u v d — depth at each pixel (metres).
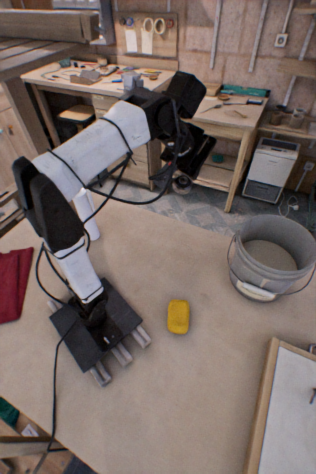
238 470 0.489
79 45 0.521
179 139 0.466
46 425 0.549
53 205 0.326
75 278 0.478
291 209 2.194
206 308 0.719
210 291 0.755
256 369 0.608
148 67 2.169
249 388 0.581
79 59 2.423
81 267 0.473
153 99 0.370
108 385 0.596
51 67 2.313
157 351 0.644
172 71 2.090
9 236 0.942
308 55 1.651
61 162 0.326
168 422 0.544
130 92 0.395
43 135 0.794
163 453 0.510
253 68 1.840
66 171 0.330
